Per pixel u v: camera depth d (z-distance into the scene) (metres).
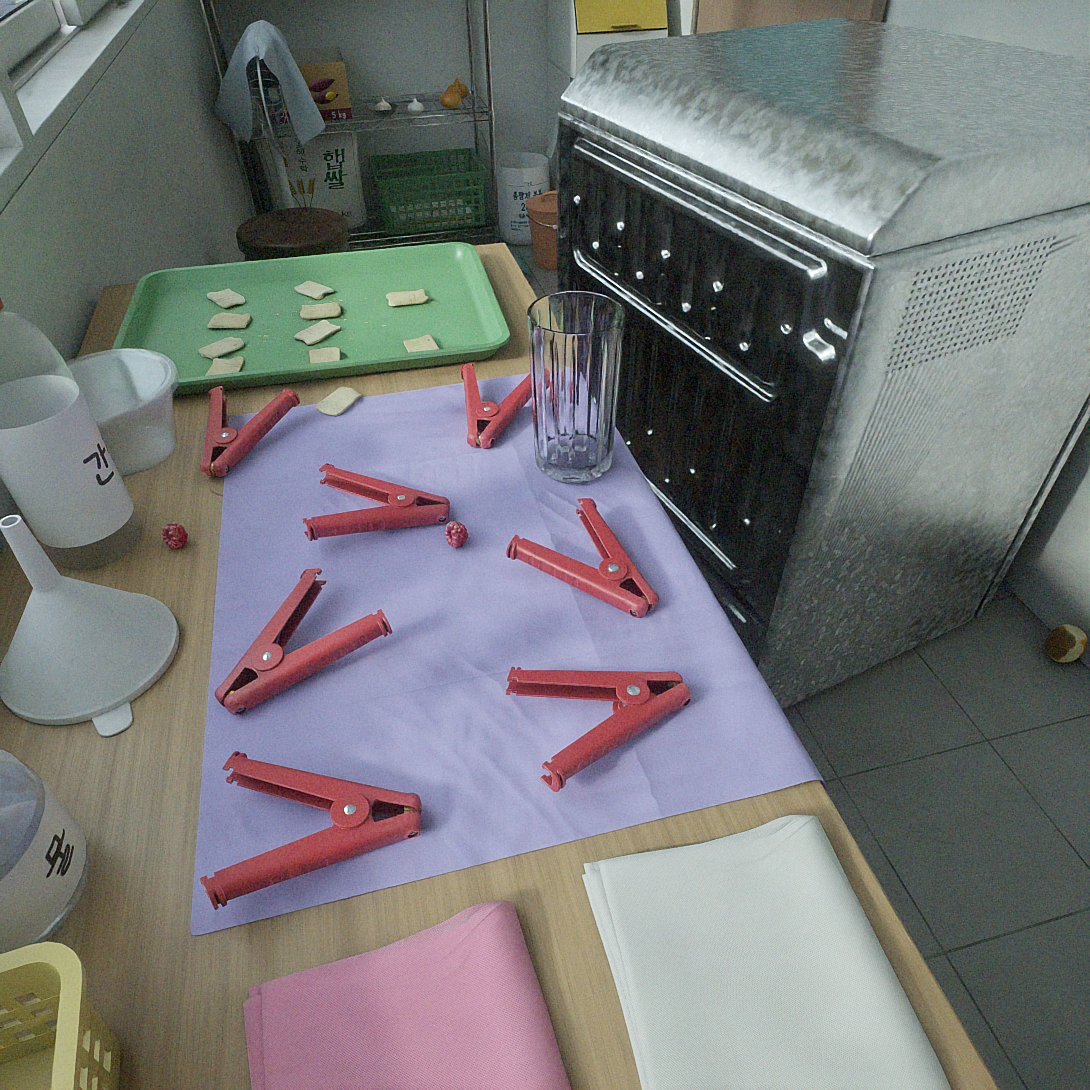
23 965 0.328
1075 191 0.938
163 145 1.621
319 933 0.408
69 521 0.581
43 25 1.319
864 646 1.422
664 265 1.204
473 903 0.419
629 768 0.477
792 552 1.127
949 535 1.308
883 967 0.382
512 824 0.451
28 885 0.382
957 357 1.009
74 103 1.087
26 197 0.856
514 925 0.399
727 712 0.507
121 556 0.627
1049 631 1.614
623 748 0.488
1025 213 0.921
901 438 1.064
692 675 0.530
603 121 1.217
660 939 0.397
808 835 0.428
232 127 2.366
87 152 1.102
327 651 0.521
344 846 0.422
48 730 0.504
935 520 1.253
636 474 0.695
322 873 0.431
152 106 1.583
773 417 1.083
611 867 0.425
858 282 0.903
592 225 1.361
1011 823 1.302
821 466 1.020
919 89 1.034
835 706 1.481
